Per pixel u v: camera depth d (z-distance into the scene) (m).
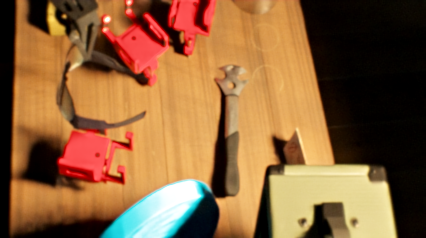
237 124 1.262
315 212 0.881
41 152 1.230
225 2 1.422
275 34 1.391
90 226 1.169
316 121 1.298
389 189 2.122
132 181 1.214
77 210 1.182
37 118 1.263
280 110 1.305
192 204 0.972
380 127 2.227
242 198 1.212
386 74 2.329
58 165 1.220
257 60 1.357
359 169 0.914
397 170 2.155
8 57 2.264
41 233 1.158
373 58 2.358
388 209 0.890
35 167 1.215
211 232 1.085
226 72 1.334
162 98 1.301
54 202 1.186
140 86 1.310
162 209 0.927
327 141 1.279
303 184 0.899
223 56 1.356
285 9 1.423
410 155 2.184
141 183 1.214
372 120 2.238
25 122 1.257
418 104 2.279
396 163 2.167
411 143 2.206
